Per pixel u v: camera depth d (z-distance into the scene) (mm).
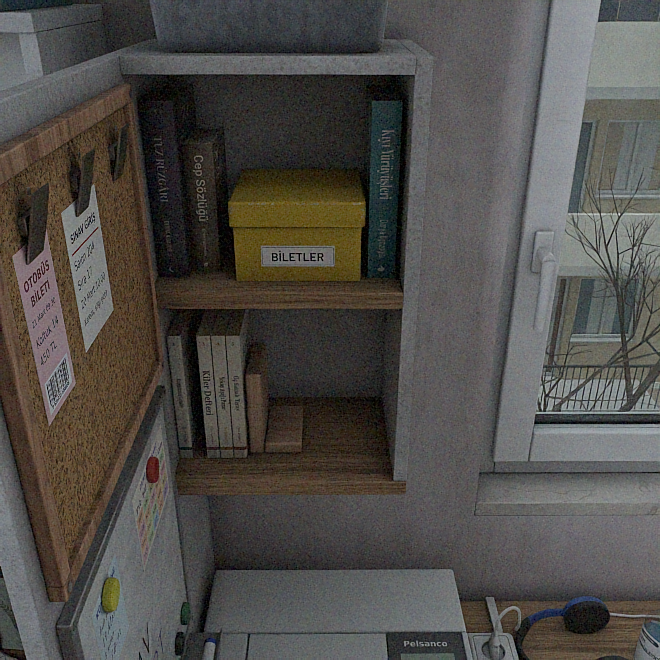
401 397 896
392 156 801
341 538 1313
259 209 812
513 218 1125
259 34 723
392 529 1304
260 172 932
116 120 674
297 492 960
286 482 953
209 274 877
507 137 984
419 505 1279
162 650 855
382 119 782
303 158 972
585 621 1278
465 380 1161
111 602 626
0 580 1220
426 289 1087
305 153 969
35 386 485
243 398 958
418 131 747
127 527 707
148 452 791
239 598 1178
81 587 575
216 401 959
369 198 824
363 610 1156
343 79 926
